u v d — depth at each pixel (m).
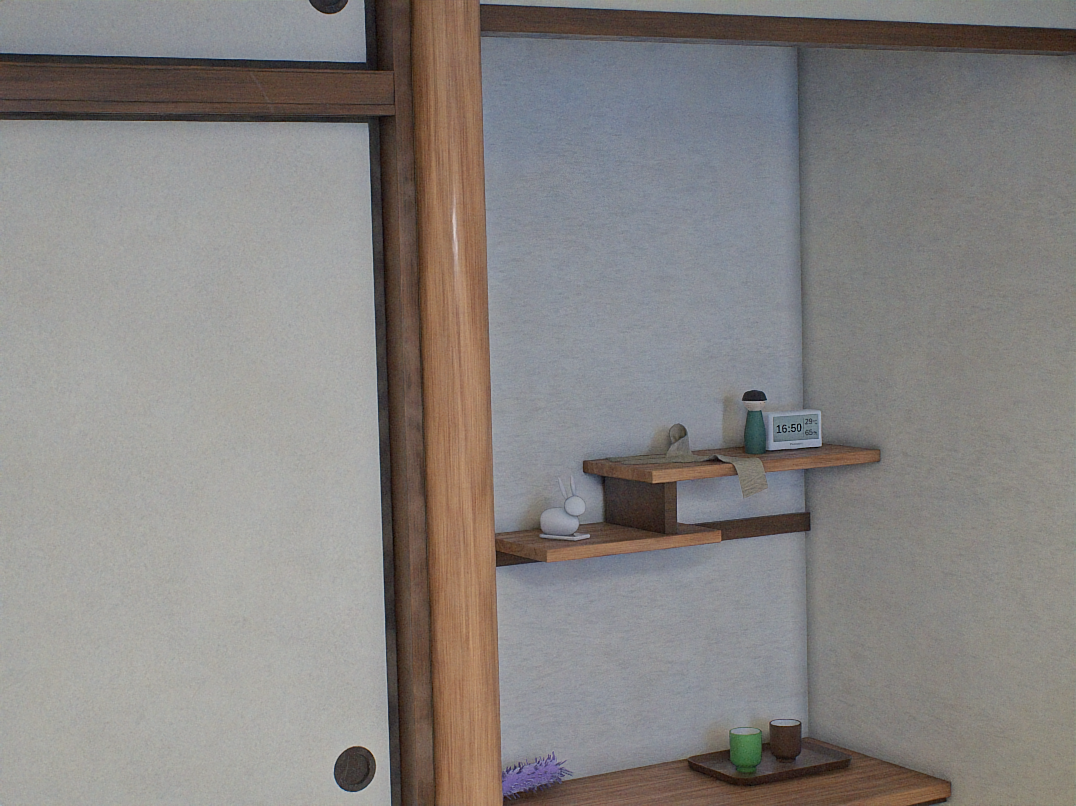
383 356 2.966
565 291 4.044
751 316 4.278
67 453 2.737
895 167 4.046
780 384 4.327
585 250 4.063
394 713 3.008
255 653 2.892
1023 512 3.791
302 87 2.823
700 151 4.189
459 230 2.893
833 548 4.300
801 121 4.302
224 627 2.865
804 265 4.325
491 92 3.935
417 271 2.929
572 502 3.857
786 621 4.371
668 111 4.144
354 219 2.931
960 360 3.915
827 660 4.342
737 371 4.268
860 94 4.127
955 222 3.903
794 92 4.302
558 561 4.072
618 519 4.056
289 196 2.878
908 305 4.038
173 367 2.806
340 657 2.959
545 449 4.042
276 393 2.885
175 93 2.731
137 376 2.780
